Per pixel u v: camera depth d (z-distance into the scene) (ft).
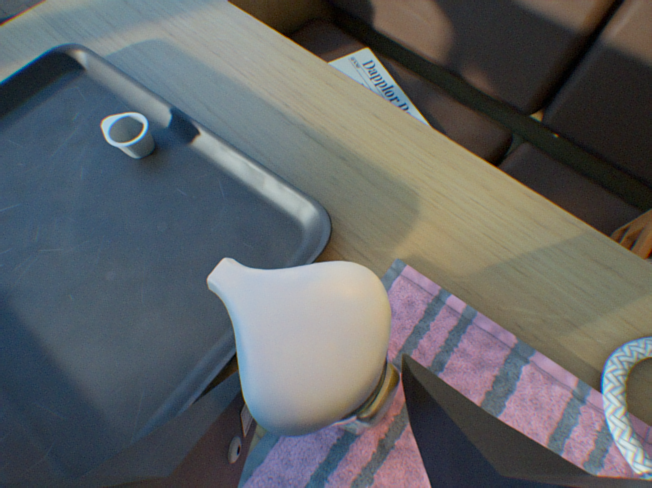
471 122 2.235
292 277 0.262
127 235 0.939
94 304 0.866
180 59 1.228
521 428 0.711
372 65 2.462
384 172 0.994
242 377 0.246
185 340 0.818
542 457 0.219
